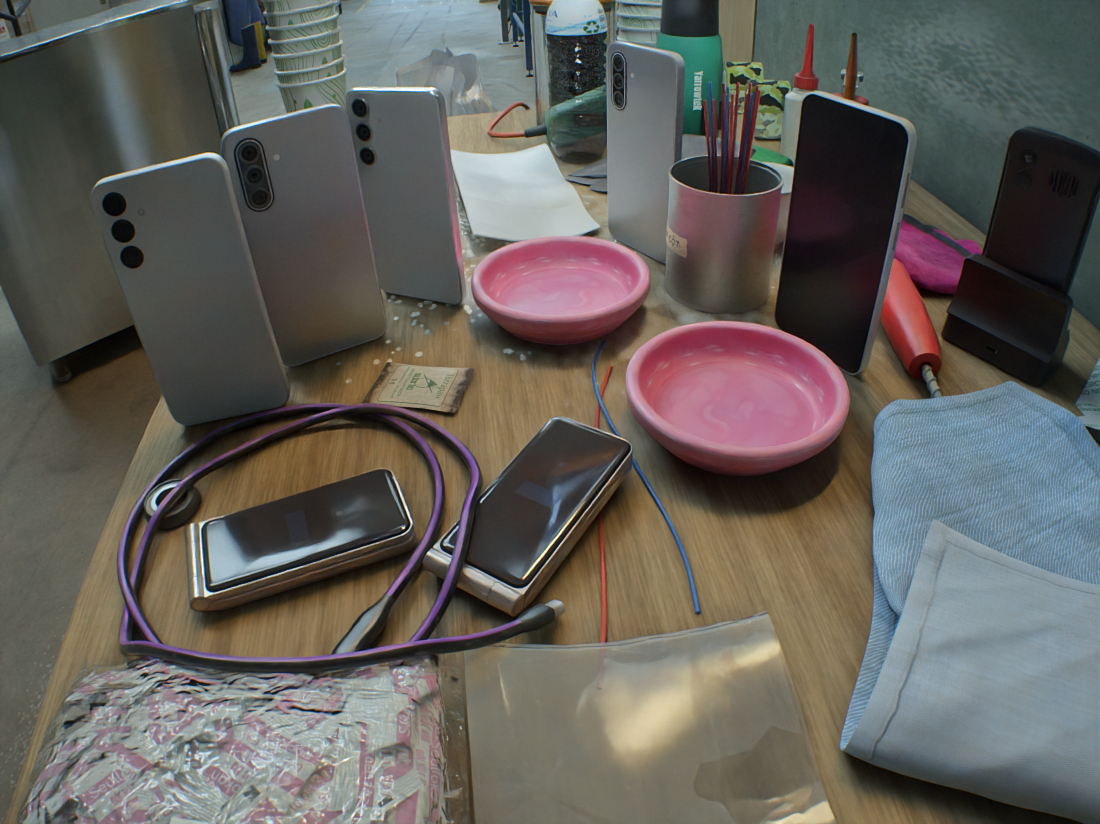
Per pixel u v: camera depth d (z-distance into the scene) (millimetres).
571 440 373
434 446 407
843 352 441
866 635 296
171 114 1718
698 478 378
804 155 408
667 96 484
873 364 453
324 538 332
